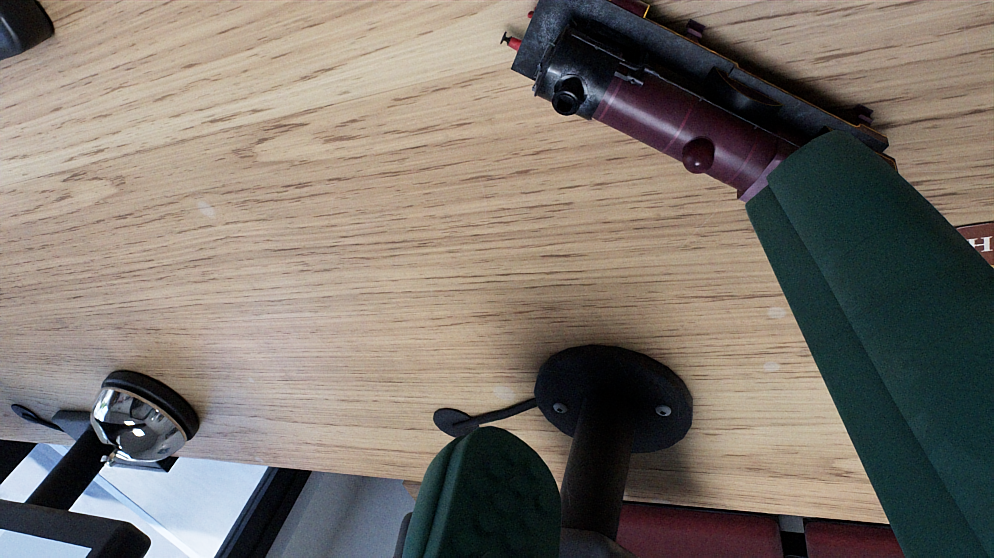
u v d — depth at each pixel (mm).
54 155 356
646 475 392
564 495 300
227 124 299
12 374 608
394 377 403
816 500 358
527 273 306
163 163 332
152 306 437
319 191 311
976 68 190
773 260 53
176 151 323
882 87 202
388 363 395
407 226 309
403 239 316
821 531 1295
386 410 434
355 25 244
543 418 384
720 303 282
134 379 509
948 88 196
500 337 344
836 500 352
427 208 297
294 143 295
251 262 367
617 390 332
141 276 415
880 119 209
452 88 250
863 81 202
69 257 427
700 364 312
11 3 273
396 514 2356
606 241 278
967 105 198
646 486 401
